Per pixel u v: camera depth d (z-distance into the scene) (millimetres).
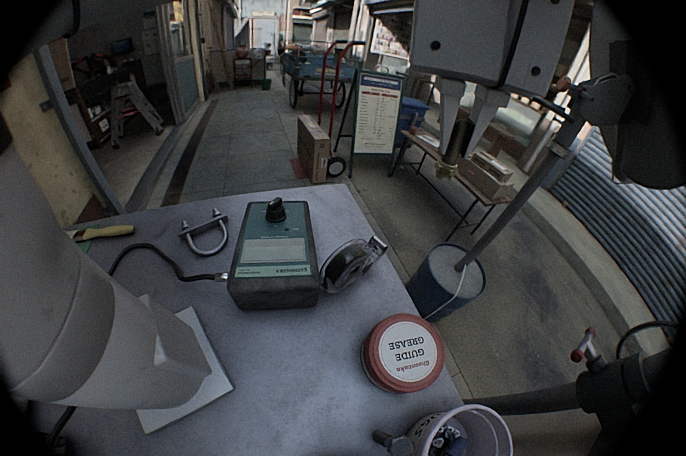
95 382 60
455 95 123
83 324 59
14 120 264
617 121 253
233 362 198
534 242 1613
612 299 1038
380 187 1819
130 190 1461
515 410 174
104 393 65
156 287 239
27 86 276
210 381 173
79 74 2123
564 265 1452
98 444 95
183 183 1583
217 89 3715
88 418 108
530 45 75
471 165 1171
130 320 94
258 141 2192
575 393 111
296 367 206
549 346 925
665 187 183
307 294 222
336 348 225
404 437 120
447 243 980
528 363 862
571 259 1452
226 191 1562
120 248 267
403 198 1753
